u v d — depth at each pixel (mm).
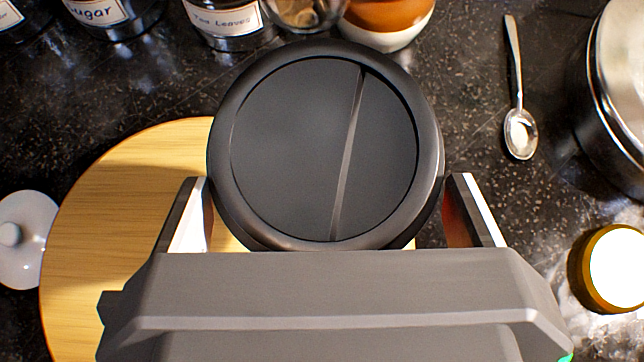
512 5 485
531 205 443
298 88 191
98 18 420
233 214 183
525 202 444
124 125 444
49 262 380
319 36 469
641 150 385
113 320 131
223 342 118
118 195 394
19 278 399
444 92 462
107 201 392
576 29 483
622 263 418
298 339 120
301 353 117
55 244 383
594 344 419
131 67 456
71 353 366
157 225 390
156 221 391
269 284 130
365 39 430
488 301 127
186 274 132
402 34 424
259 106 190
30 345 399
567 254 435
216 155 185
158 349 117
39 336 402
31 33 454
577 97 439
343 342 120
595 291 413
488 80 466
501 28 479
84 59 456
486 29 478
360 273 134
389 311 124
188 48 462
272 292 128
